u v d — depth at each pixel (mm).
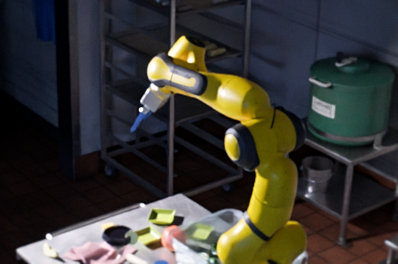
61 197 5393
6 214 5197
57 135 6039
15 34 6194
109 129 5611
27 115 6322
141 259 3154
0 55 6455
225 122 5370
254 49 6030
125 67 5528
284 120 2458
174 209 3468
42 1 5640
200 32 5796
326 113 4879
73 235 3282
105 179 5607
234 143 2405
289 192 2437
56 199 5370
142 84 5081
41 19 5719
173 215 3387
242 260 2549
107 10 5309
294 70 5778
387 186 5370
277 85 5938
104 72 5359
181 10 4799
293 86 5820
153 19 5535
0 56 6459
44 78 6007
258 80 6073
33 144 6015
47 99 6043
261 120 2441
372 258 4868
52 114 6036
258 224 2504
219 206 5344
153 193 5465
